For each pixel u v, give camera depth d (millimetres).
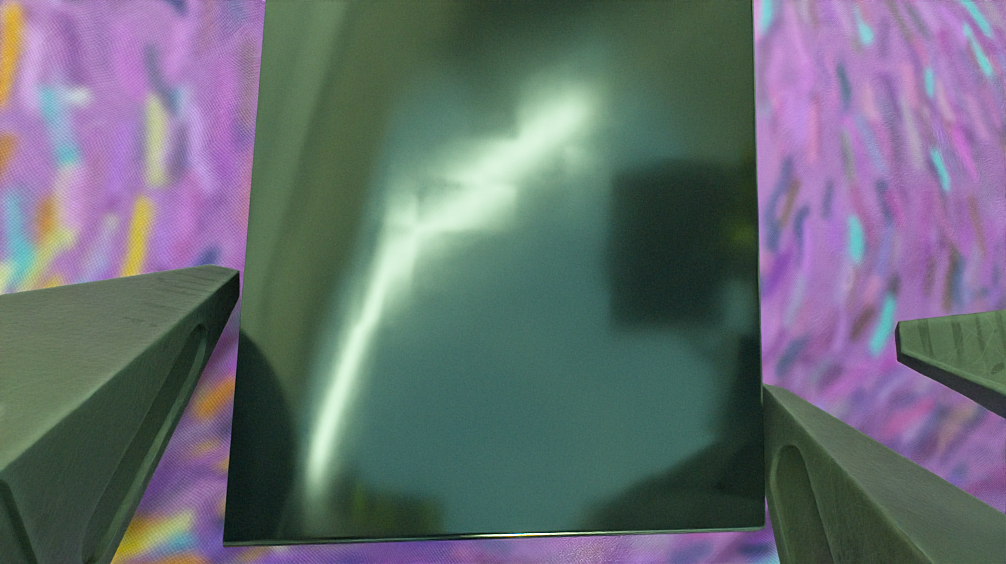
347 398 82
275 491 79
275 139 84
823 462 84
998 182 146
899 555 69
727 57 102
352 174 86
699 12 101
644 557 116
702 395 94
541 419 88
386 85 88
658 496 90
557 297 90
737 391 95
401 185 87
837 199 135
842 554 77
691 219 97
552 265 91
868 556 73
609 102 96
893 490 78
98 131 104
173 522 100
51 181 101
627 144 96
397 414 84
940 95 145
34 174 101
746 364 96
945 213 141
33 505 51
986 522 76
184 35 109
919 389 134
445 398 85
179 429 101
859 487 77
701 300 96
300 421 81
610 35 97
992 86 149
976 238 142
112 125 104
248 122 109
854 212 136
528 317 89
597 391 90
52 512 54
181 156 106
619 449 90
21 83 102
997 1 152
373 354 84
